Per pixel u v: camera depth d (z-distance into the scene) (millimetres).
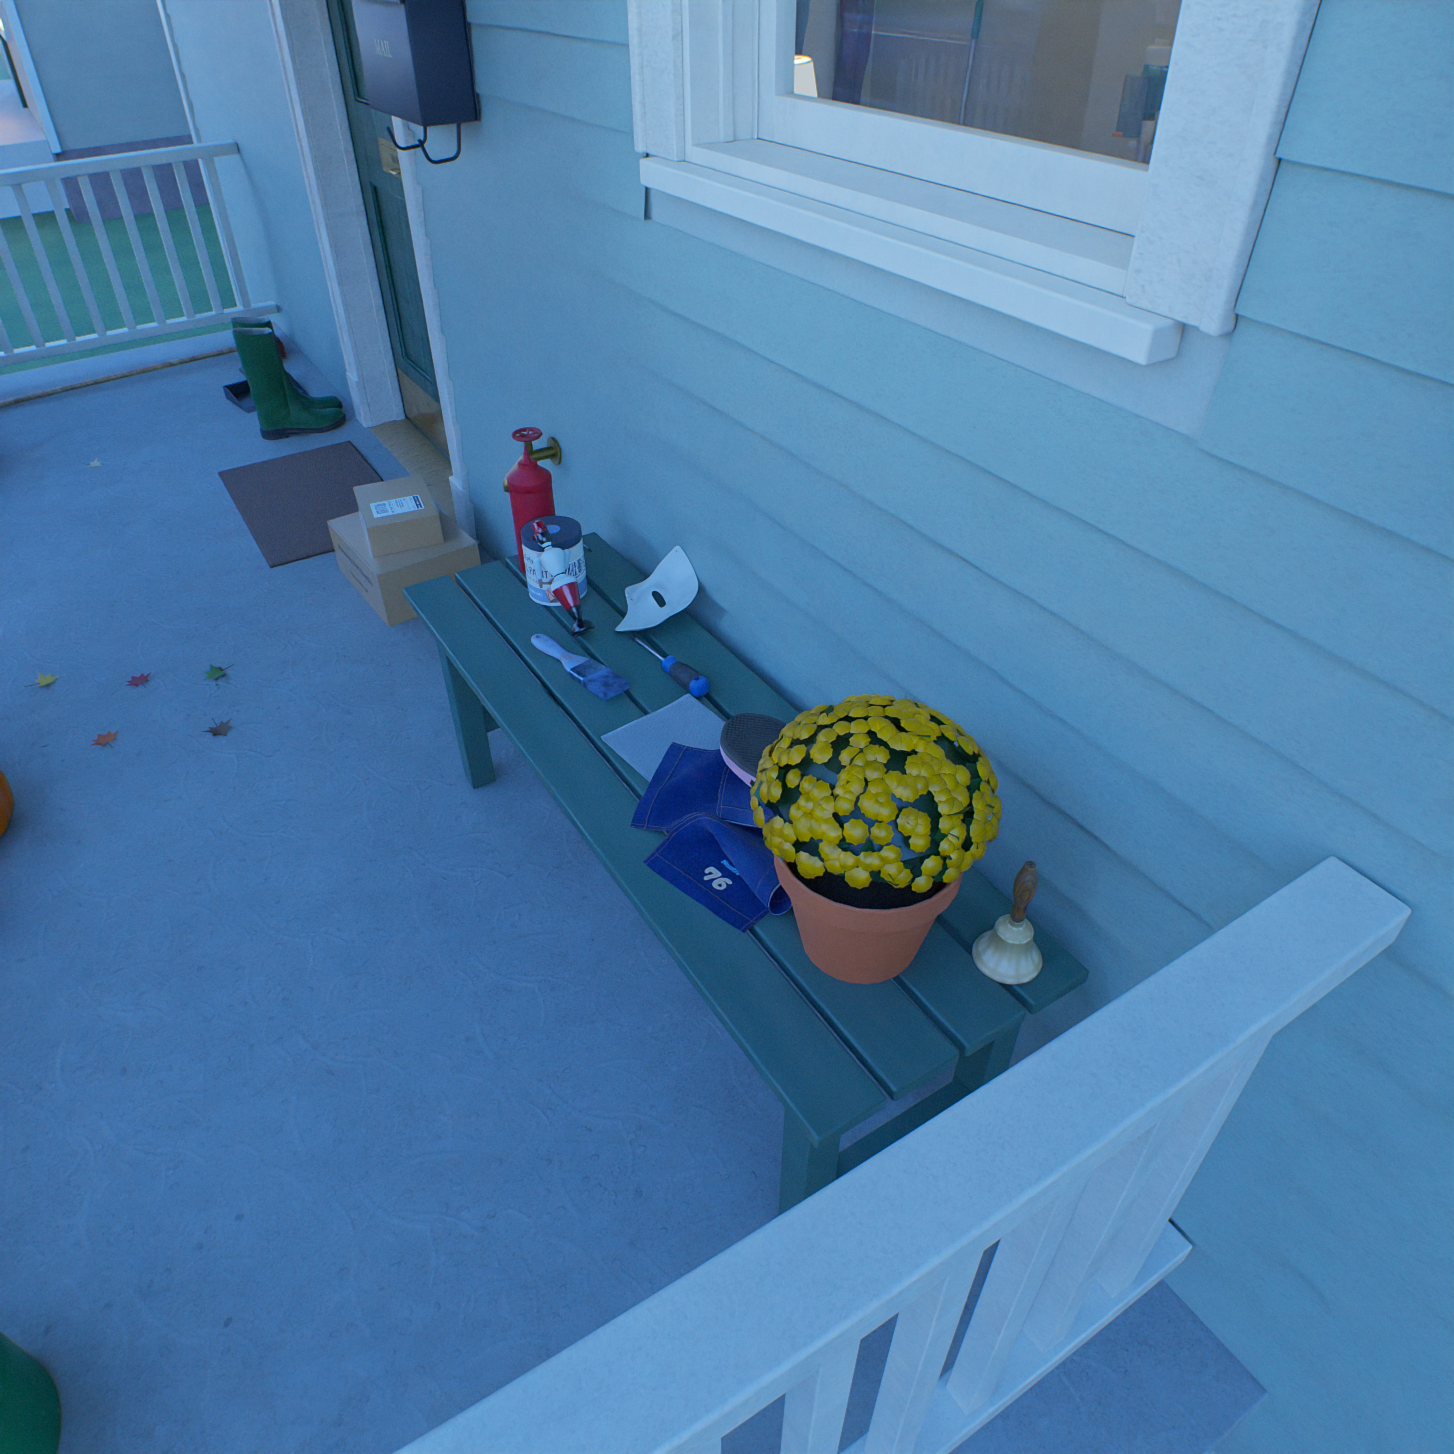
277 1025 1683
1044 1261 900
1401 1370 1047
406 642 2560
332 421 3604
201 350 4319
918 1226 655
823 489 1409
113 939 1824
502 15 1714
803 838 1029
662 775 1481
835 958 1175
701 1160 1500
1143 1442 1206
